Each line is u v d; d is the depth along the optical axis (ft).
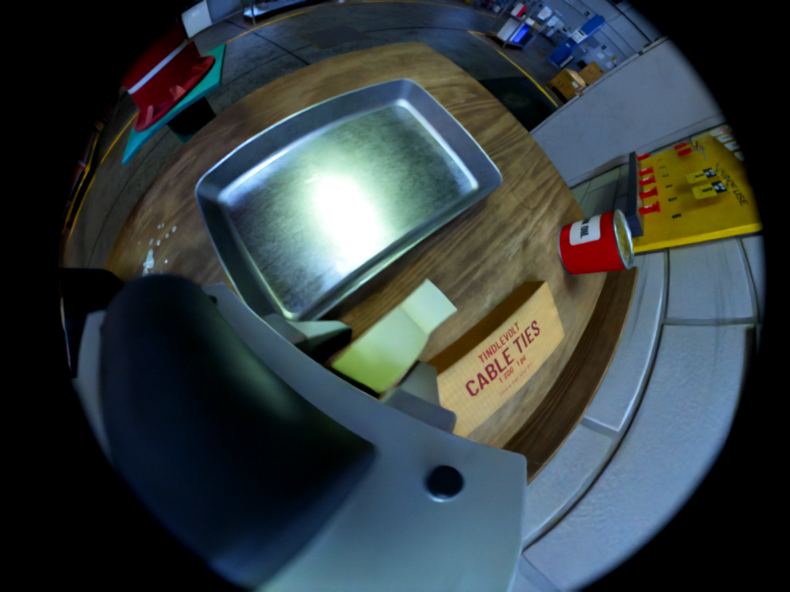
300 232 0.616
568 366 0.899
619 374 0.629
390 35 4.204
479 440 0.754
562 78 5.456
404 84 0.661
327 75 0.672
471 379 0.613
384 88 0.637
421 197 0.736
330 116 0.620
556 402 0.784
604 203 1.858
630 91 0.968
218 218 0.497
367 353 0.219
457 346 0.695
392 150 0.719
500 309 0.764
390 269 0.702
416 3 5.092
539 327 0.706
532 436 0.723
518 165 0.917
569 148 2.689
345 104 0.609
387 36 4.164
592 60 10.743
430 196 0.746
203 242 0.516
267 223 0.585
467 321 0.766
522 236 0.874
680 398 0.242
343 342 0.302
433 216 0.740
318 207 0.636
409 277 0.717
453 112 0.836
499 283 0.817
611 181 2.031
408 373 0.249
